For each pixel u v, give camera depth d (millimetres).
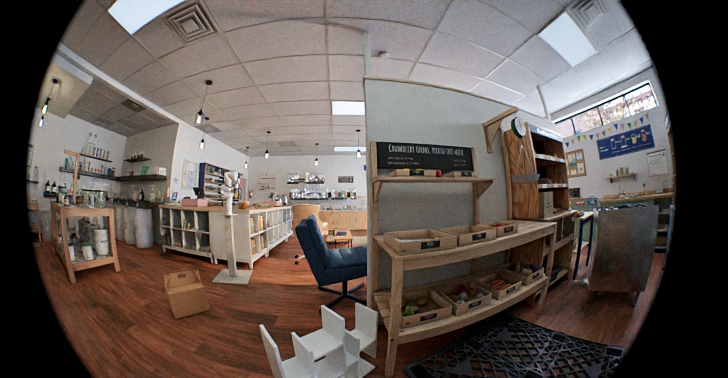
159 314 824
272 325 1244
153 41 951
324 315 793
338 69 2372
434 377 573
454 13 1213
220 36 1385
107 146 2100
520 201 1383
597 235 612
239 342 923
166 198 2877
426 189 1480
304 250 1562
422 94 1573
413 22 1457
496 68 1889
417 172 1204
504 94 2490
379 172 1463
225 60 1814
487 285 1003
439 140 1536
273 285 2074
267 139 5263
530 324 682
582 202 1730
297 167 7329
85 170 1289
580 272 994
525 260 1219
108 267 939
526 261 1204
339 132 4993
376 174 1397
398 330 758
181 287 1104
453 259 823
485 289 1007
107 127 1923
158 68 1415
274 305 1593
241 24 1317
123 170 2753
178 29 999
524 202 1329
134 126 2514
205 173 4014
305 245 1558
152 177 2596
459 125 1574
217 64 1841
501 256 1482
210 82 2148
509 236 877
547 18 702
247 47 1694
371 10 1349
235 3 1021
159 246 2582
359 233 6164
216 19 1129
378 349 1010
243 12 1166
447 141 1543
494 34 1313
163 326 716
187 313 1014
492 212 1516
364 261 1678
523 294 837
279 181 7217
